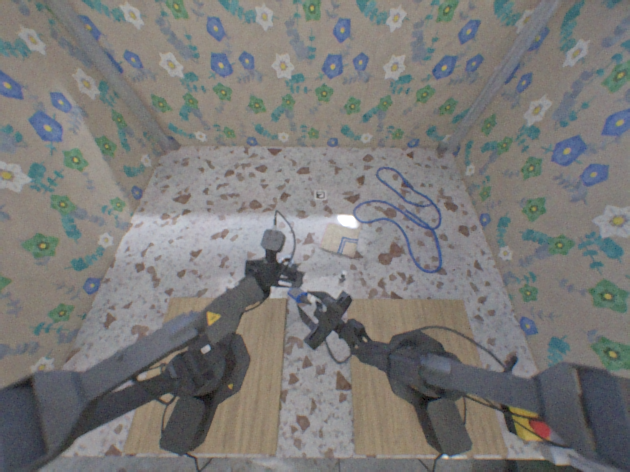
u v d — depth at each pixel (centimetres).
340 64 75.0
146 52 72.2
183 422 52.7
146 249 81.4
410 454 54.4
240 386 59.9
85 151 69.8
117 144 80.9
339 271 78.0
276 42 69.6
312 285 75.6
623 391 23.3
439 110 89.7
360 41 69.2
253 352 64.5
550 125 61.3
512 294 72.7
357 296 74.0
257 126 97.0
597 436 23.5
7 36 52.1
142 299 73.1
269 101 86.8
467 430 56.6
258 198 92.6
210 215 88.5
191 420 52.9
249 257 80.2
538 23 62.2
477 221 88.0
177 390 41.0
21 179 54.7
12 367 53.4
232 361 60.1
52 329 61.4
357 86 81.4
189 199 92.1
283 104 87.8
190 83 80.9
